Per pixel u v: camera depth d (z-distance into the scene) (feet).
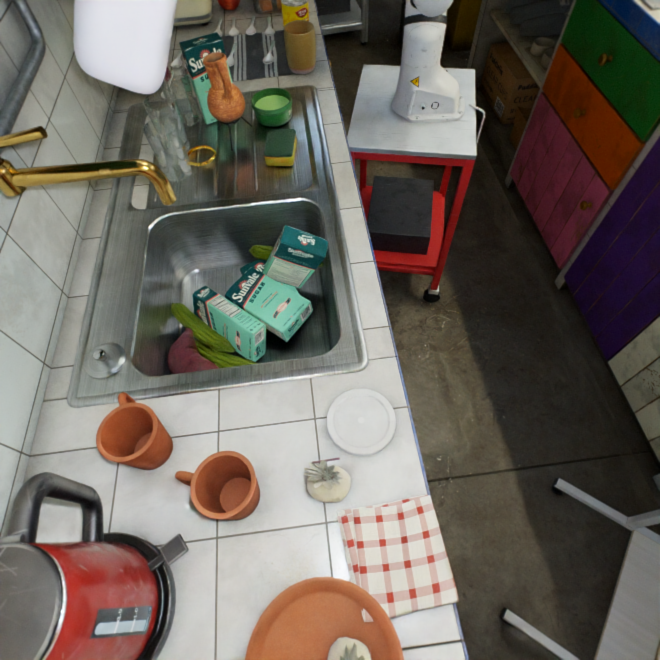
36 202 2.452
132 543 1.859
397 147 4.072
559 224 5.712
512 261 6.332
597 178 4.879
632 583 3.998
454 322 5.825
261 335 2.841
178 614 1.769
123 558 1.617
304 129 3.468
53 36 2.860
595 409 5.116
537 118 5.914
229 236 3.218
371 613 1.704
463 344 5.643
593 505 4.361
